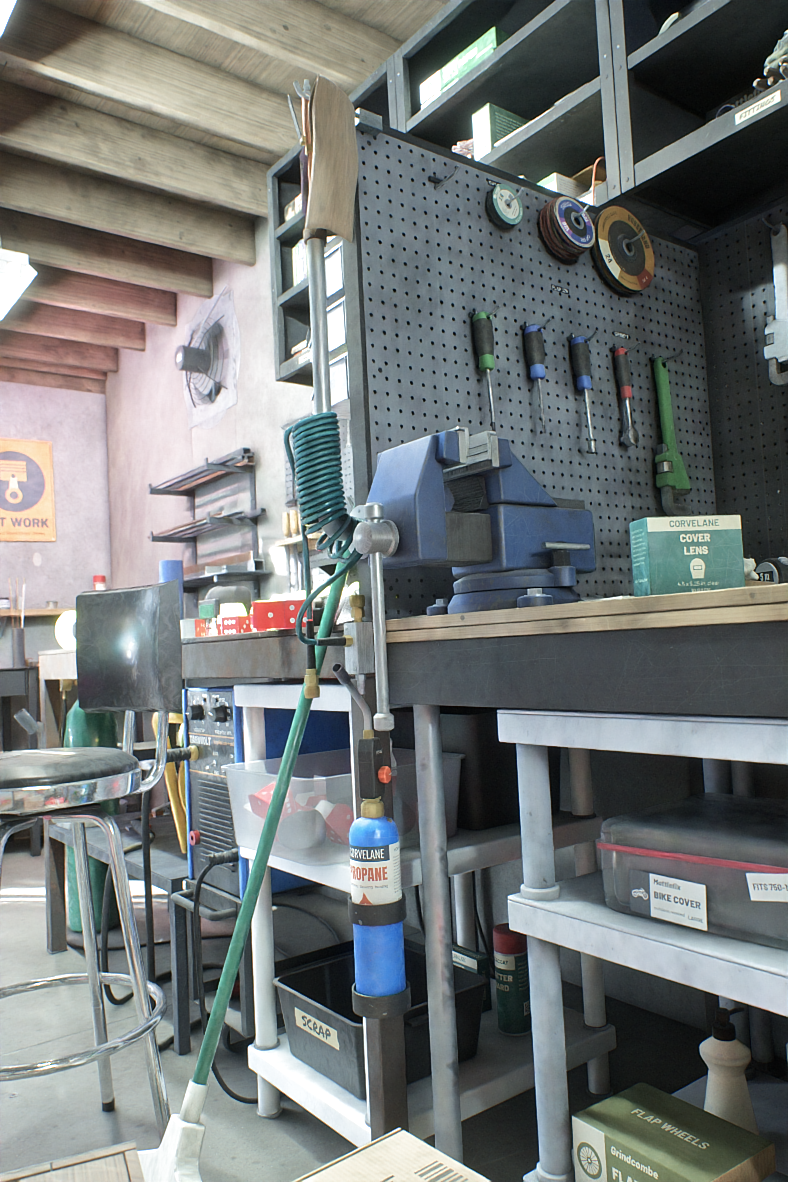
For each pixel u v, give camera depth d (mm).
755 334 1914
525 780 1195
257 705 1747
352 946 2306
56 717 2867
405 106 2388
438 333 1535
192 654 1953
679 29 1704
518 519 1254
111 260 3780
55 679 2875
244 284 3818
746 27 1715
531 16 2290
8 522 4816
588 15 1993
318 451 1353
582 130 2036
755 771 1939
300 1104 1623
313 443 1352
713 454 1996
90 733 3040
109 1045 1470
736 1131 1105
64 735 3077
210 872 1974
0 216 3521
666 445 1845
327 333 1408
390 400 1461
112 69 2552
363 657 1393
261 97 2847
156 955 2747
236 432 3882
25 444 4901
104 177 3352
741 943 979
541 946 1178
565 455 1705
